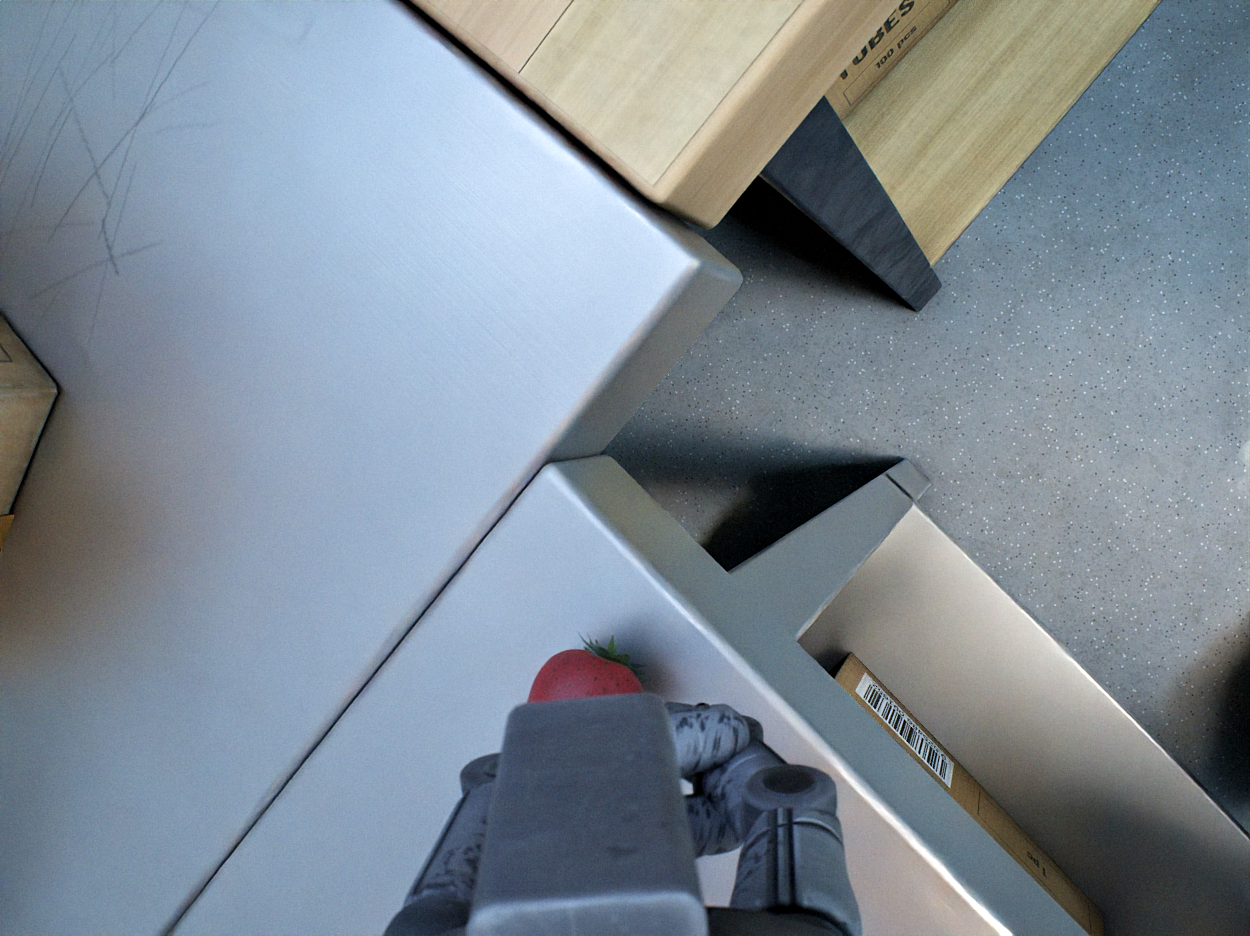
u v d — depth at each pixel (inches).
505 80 8.65
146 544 10.33
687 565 8.48
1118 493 37.68
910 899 7.27
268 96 9.19
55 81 10.56
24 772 11.79
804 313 42.38
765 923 3.56
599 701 3.25
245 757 9.98
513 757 2.89
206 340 9.73
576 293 8.02
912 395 40.80
